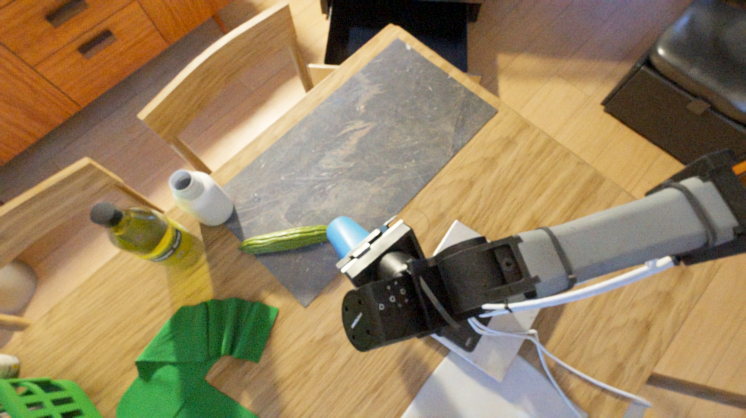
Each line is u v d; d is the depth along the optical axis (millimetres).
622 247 314
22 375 638
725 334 1362
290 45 949
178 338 649
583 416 611
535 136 785
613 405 617
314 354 646
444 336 632
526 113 1677
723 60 1297
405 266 402
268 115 1682
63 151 1628
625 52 1786
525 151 774
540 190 745
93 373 639
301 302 675
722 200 308
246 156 774
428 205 736
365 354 646
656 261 364
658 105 1448
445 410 616
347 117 802
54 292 1427
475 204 736
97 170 745
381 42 870
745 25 1346
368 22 1804
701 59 1291
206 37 1832
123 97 1719
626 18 1855
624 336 653
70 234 1503
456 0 1643
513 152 773
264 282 688
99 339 657
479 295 318
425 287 351
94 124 1672
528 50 1794
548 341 651
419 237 714
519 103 1695
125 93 1726
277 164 766
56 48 1263
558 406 616
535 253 321
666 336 653
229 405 619
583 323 661
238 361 643
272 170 762
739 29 1345
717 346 1349
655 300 673
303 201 739
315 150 776
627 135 1637
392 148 777
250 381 633
